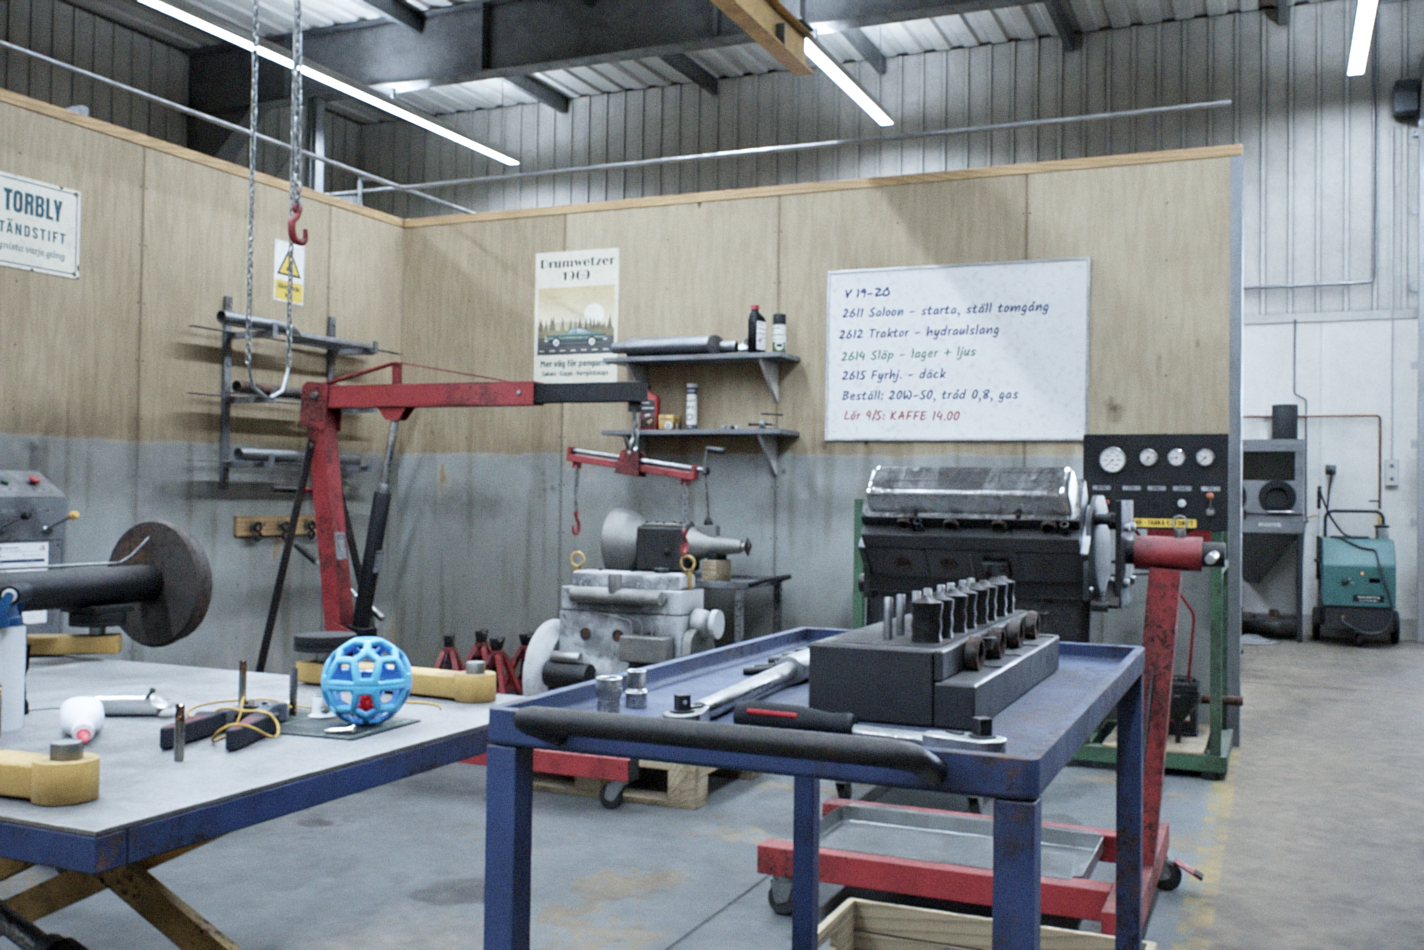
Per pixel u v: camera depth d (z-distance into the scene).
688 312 6.508
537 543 6.831
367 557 5.073
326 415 5.159
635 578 4.568
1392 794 4.570
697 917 3.124
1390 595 9.155
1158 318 5.595
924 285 6.006
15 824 1.359
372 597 5.100
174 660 5.755
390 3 10.396
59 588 2.566
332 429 5.221
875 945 2.617
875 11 9.175
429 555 7.108
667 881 3.412
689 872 3.497
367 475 6.964
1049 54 11.066
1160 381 5.585
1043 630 3.049
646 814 4.127
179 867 3.474
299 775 1.582
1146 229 5.625
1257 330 10.327
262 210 6.238
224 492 6.022
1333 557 9.347
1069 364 5.731
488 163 13.359
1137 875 1.733
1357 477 10.011
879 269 6.092
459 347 7.063
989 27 10.861
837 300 6.177
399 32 10.865
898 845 3.319
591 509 6.704
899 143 11.566
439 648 7.066
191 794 1.473
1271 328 10.286
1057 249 5.777
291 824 3.939
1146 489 4.870
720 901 3.250
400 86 10.824
